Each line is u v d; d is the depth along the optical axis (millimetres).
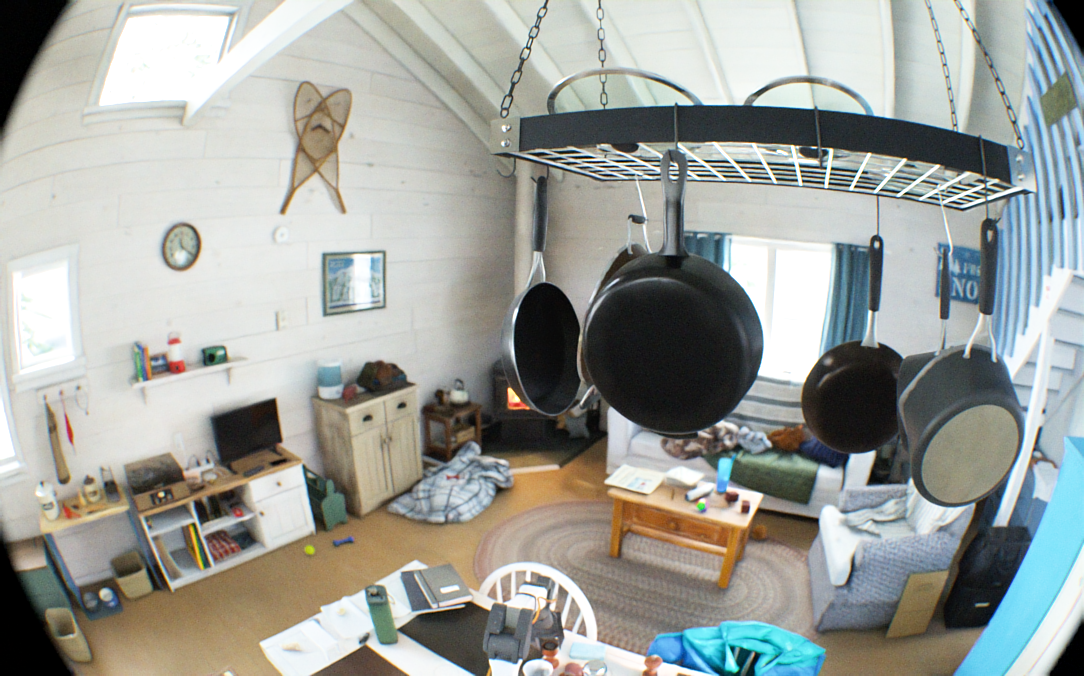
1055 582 514
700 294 547
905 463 3604
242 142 2568
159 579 1949
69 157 1336
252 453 2735
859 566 1964
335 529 3117
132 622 1412
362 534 3111
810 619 2195
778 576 2669
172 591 1905
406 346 4198
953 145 403
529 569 1604
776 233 4067
